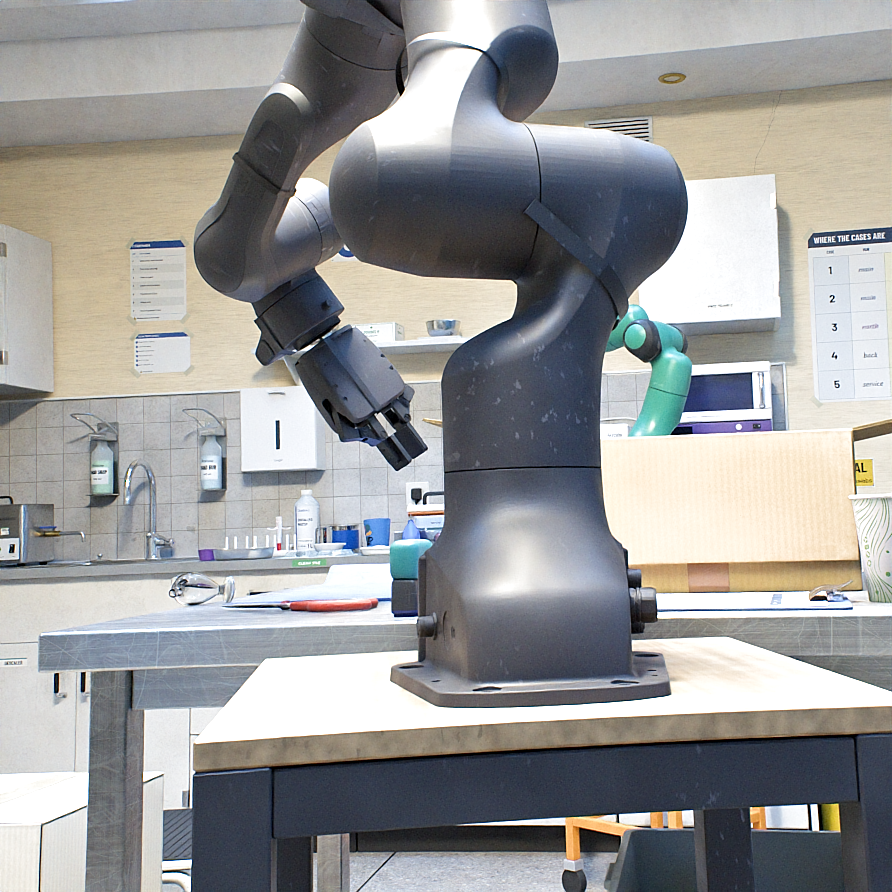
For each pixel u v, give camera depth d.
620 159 0.864
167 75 4.224
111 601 3.990
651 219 0.871
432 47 0.896
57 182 4.758
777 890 1.726
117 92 4.246
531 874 3.572
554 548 0.781
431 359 4.499
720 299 4.044
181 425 4.613
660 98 4.402
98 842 1.292
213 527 4.568
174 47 4.227
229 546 4.554
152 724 3.942
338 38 1.180
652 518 1.497
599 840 3.777
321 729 0.662
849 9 3.902
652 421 3.382
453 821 0.663
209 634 1.254
